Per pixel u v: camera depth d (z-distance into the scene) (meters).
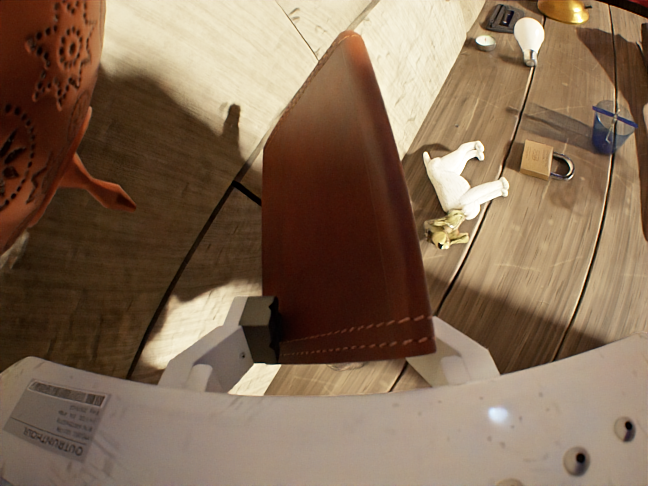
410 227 0.065
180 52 0.159
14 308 0.126
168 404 0.051
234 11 0.173
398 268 0.062
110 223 0.170
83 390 0.051
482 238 0.348
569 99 0.342
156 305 0.230
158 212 0.197
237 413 0.050
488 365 0.063
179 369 0.069
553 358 0.260
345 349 0.072
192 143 0.196
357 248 0.073
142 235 0.193
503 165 0.368
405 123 0.406
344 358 0.071
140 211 0.185
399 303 0.059
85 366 0.182
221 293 0.276
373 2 0.275
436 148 0.421
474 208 0.343
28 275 0.132
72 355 0.170
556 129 0.341
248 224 0.270
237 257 0.274
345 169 0.082
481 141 0.392
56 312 0.154
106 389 0.053
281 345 0.104
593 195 0.291
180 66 0.164
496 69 0.420
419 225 0.392
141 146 0.168
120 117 0.149
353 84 0.084
